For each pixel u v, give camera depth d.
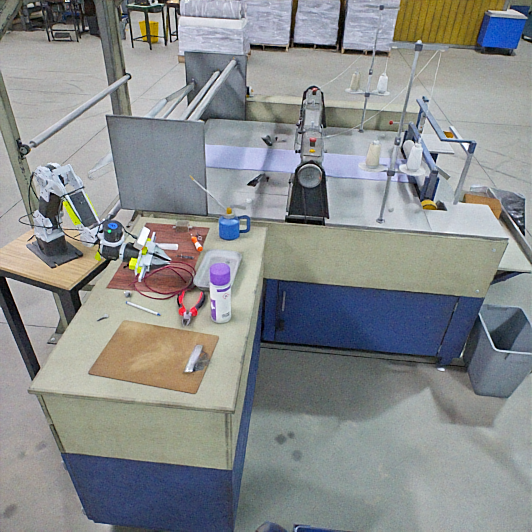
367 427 2.210
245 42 8.308
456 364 2.571
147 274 1.653
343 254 2.097
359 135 2.959
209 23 7.891
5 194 3.944
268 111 3.060
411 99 6.969
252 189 2.249
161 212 2.056
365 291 2.212
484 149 5.363
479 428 2.234
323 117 2.991
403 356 2.602
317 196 1.996
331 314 2.320
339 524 1.836
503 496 1.961
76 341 1.374
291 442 2.125
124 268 1.676
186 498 1.529
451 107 6.716
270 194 2.220
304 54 9.347
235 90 2.975
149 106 6.108
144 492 1.530
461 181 2.146
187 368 1.292
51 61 7.891
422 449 2.126
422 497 1.941
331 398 2.340
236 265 1.717
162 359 1.327
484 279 2.112
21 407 2.213
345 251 2.086
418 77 8.160
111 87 2.706
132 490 1.529
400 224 2.039
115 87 2.748
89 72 7.405
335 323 2.355
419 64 9.063
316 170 1.880
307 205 2.026
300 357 2.560
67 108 5.887
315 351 2.603
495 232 2.020
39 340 2.575
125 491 1.537
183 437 1.313
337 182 2.365
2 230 3.480
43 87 6.602
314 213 2.048
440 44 10.667
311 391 2.371
